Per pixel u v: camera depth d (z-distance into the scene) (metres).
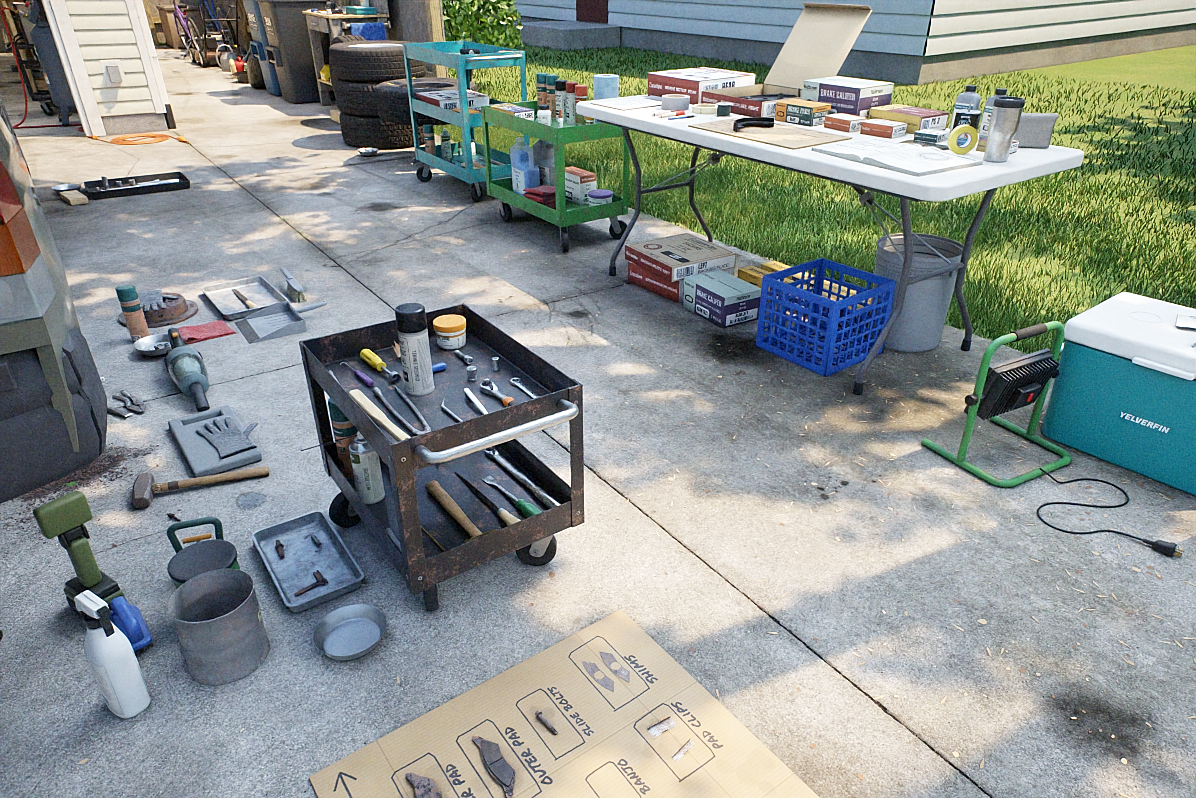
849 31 3.273
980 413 2.286
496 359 1.904
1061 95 8.129
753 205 4.587
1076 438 2.400
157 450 2.414
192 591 1.673
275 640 1.743
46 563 1.970
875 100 2.996
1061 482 2.253
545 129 3.821
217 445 2.366
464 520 1.843
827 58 3.312
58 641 1.748
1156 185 5.024
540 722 1.545
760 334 3.020
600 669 1.659
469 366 1.871
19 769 1.480
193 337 3.078
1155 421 2.219
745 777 1.444
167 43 12.694
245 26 10.853
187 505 2.172
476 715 1.560
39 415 1.306
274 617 1.803
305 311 3.261
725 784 1.432
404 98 5.345
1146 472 2.281
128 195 4.944
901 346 3.003
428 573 1.670
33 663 1.696
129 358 2.964
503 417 1.619
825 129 2.930
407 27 7.328
